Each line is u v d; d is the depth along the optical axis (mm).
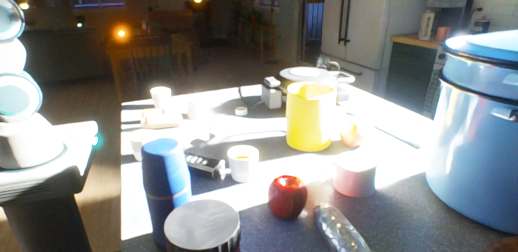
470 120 500
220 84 4569
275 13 5872
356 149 805
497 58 439
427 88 2316
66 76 4494
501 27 2340
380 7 2438
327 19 3116
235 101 1162
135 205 619
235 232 371
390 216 571
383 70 2644
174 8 7837
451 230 535
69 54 4399
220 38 8519
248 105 1101
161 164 438
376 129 911
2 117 730
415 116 992
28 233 842
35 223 834
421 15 2559
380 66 2628
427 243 510
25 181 755
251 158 656
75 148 878
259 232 543
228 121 992
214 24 8332
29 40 4174
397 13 2470
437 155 589
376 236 527
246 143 852
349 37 2847
